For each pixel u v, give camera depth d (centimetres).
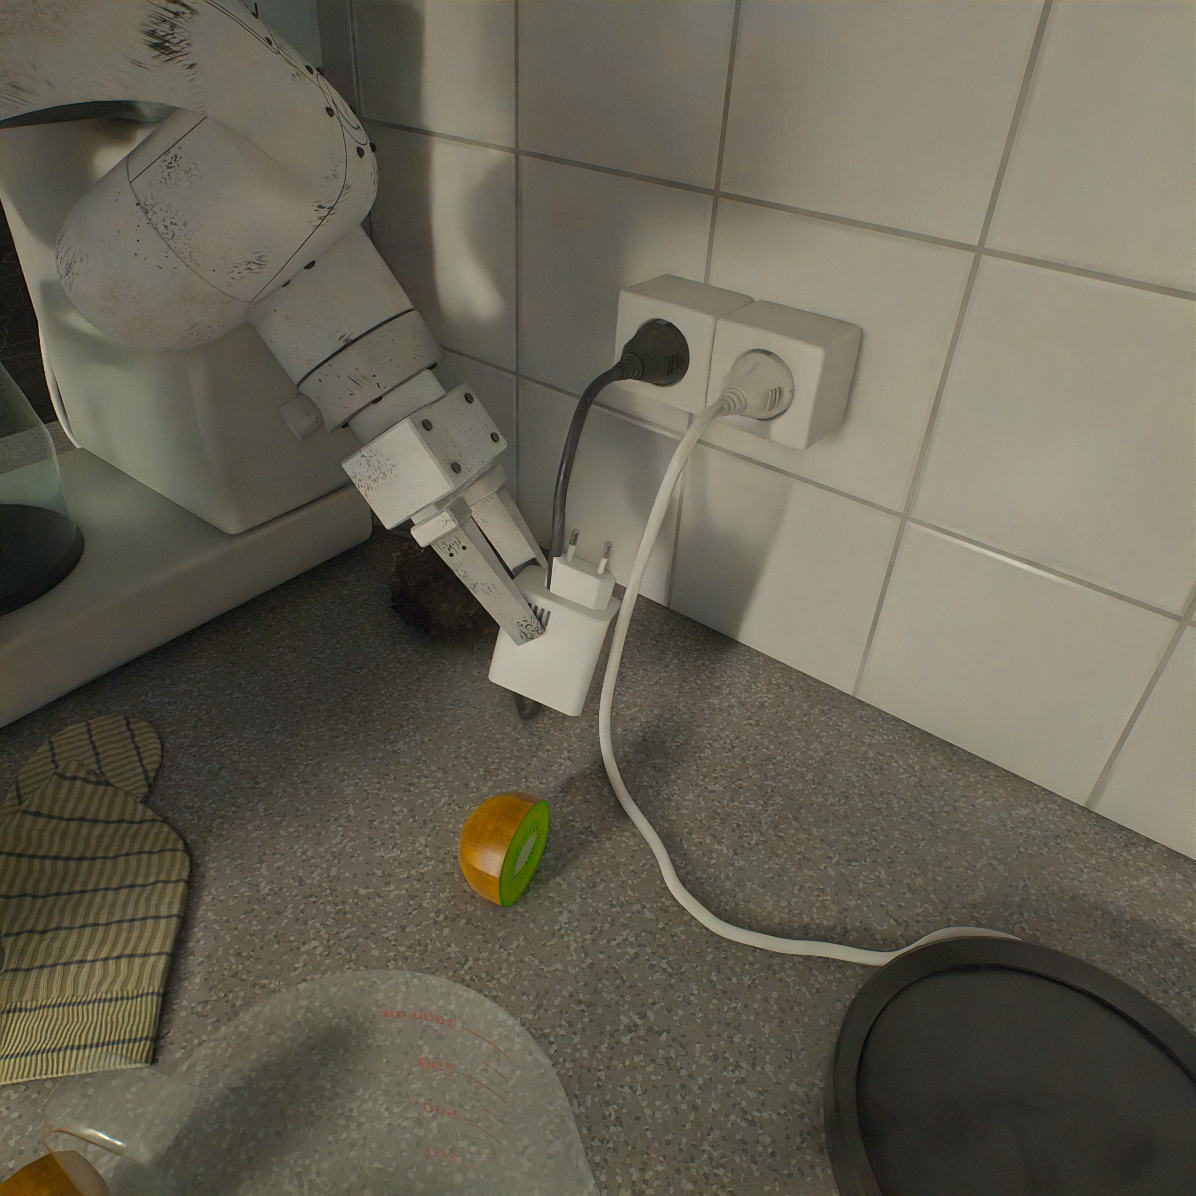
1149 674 48.3
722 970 44.7
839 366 49.0
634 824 51.8
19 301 84.3
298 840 49.8
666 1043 41.6
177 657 61.5
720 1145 38.1
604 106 53.3
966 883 49.5
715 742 57.4
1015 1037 40.8
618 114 53.0
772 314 50.4
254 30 32.5
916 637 56.3
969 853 51.2
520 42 54.8
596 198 56.5
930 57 41.9
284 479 63.1
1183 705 47.9
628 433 63.3
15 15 26.4
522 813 44.9
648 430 62.1
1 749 54.0
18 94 27.0
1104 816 53.7
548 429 67.9
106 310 38.1
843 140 45.9
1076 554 47.9
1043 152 40.8
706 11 47.3
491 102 58.1
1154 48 36.8
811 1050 41.6
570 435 48.9
